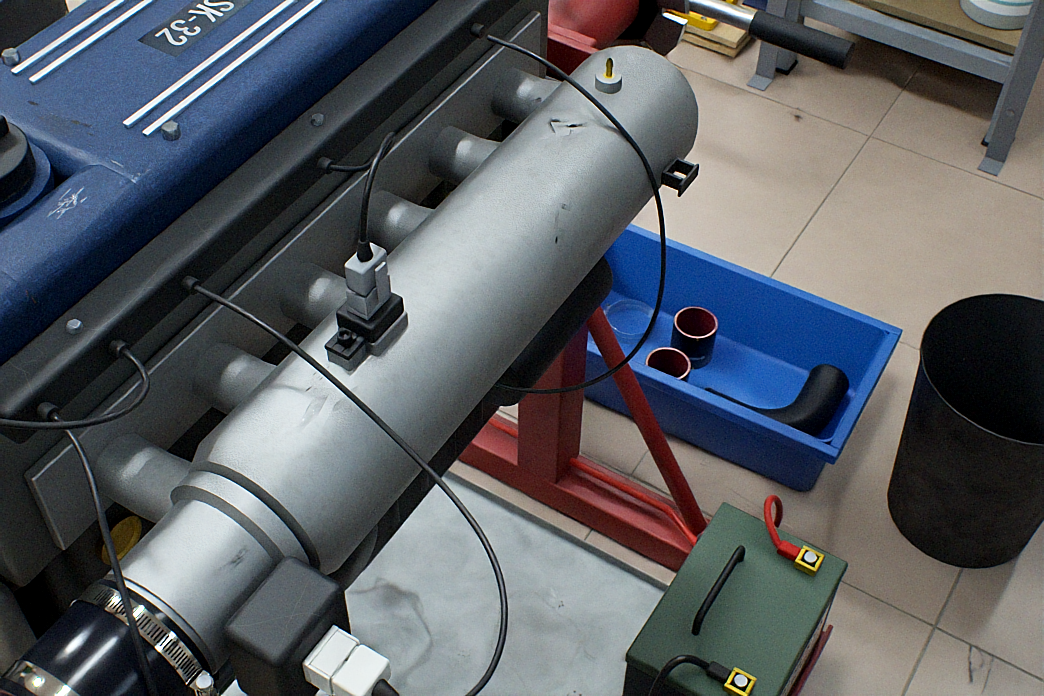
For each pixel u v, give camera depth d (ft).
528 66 3.568
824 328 6.822
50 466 2.481
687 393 6.343
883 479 6.610
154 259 2.515
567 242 2.936
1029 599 6.149
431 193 3.661
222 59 2.767
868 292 7.500
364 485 2.502
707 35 8.969
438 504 6.466
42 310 2.384
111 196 2.479
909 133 8.477
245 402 2.558
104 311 2.422
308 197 2.932
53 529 2.580
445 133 3.281
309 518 2.419
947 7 8.293
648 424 5.721
